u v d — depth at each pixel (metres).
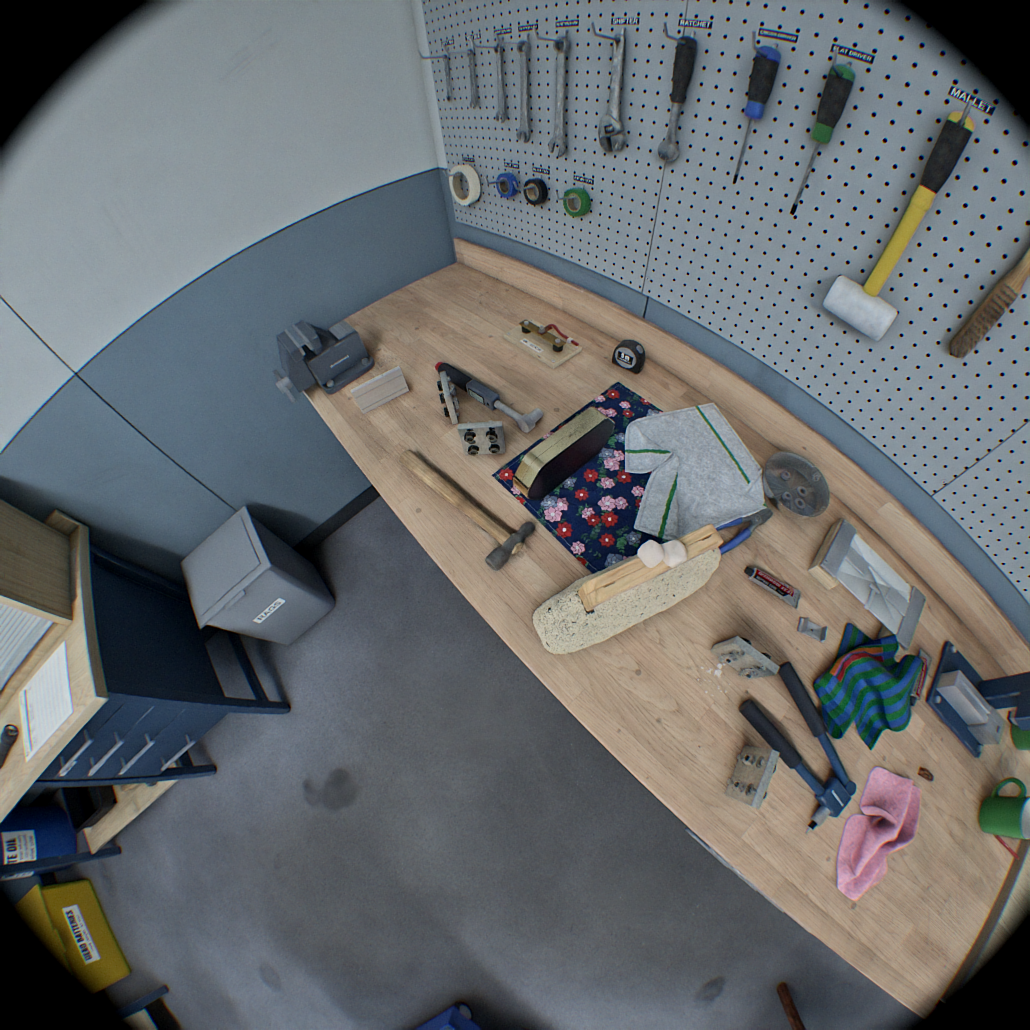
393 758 1.219
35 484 0.563
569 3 0.308
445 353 0.874
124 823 0.857
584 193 0.603
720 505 0.641
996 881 0.231
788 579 0.570
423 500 0.677
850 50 0.166
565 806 1.123
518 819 1.108
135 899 0.795
